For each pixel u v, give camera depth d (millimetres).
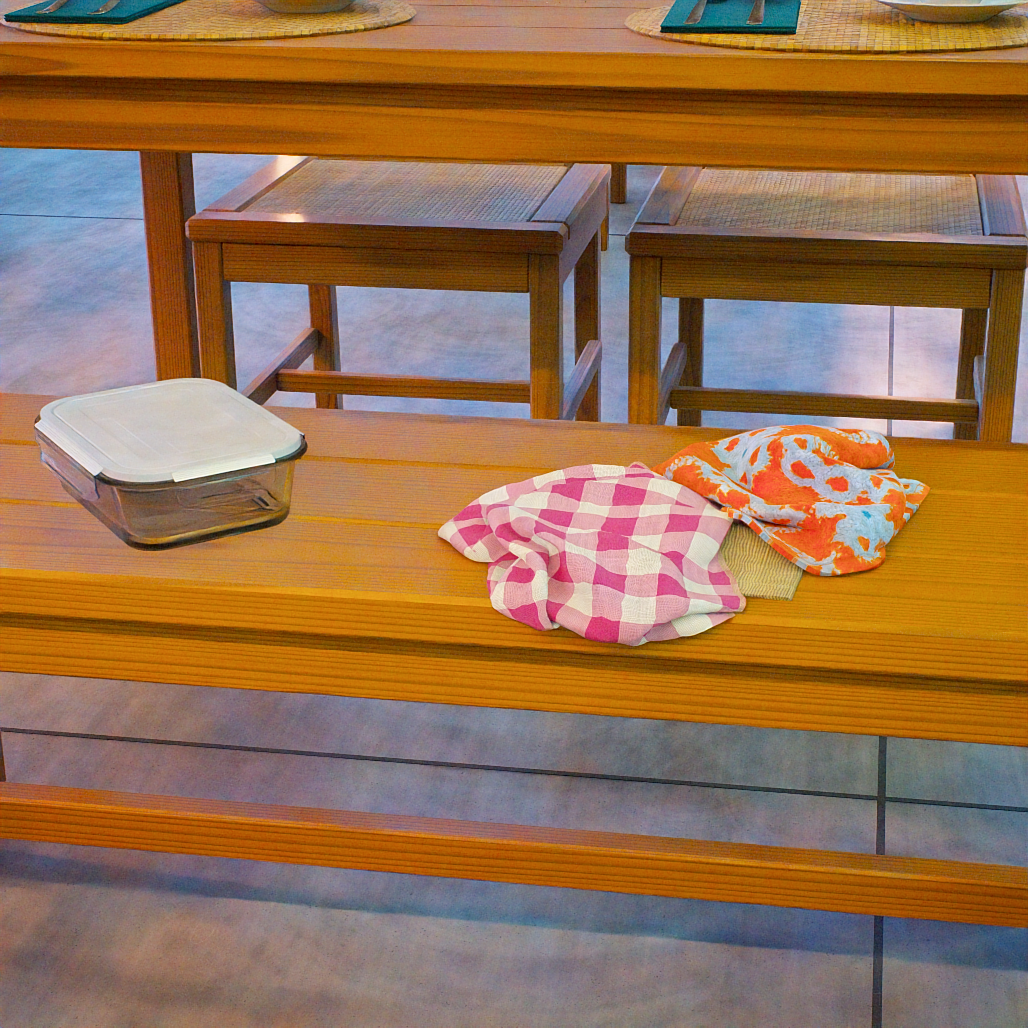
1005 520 1465
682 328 2764
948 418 2525
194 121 1713
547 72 1599
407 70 1618
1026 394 3184
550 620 1314
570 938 1770
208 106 1706
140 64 1655
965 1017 1657
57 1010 1678
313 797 2008
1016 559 1400
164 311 2503
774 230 2297
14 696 2223
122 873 1878
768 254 2271
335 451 1617
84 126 1732
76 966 1737
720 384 3247
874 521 1399
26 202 4542
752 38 1608
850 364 3341
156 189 2448
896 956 1740
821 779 2032
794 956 1741
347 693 1416
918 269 2258
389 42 1646
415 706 2192
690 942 1763
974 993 1688
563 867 1604
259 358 3404
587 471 1451
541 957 1744
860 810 1974
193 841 1658
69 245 4160
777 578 1361
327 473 1570
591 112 1650
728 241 2274
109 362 3390
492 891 1843
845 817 1961
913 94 1557
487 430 1662
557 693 1387
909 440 1629
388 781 2037
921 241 2242
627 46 1613
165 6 1810
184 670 1433
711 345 3450
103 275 3930
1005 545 1420
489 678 1392
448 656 1392
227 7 1814
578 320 2779
